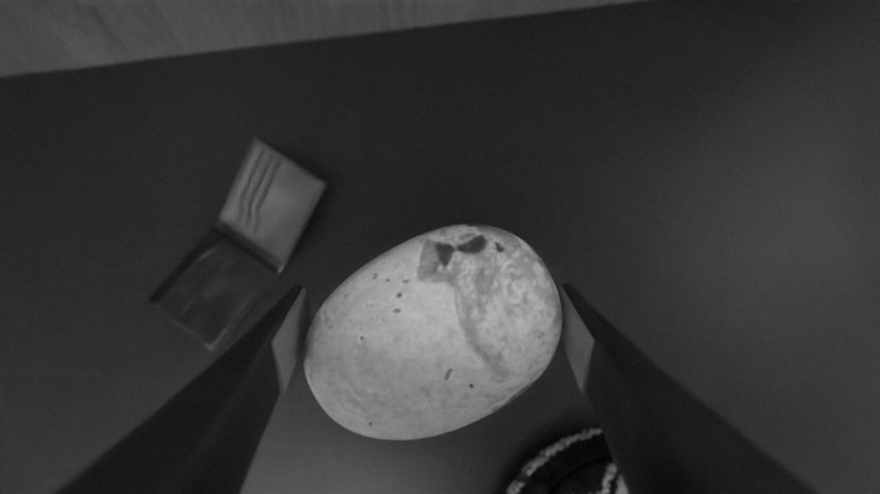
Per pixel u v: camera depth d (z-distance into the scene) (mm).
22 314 433
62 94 496
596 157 528
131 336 436
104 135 488
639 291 488
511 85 545
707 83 568
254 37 519
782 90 575
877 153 560
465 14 554
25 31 452
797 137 557
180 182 480
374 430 146
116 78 506
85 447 408
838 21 612
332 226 481
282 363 134
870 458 460
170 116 499
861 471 456
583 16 581
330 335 141
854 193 542
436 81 538
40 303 437
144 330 438
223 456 98
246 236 465
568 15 579
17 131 481
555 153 525
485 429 439
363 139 510
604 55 567
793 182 540
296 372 439
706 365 473
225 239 462
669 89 561
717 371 472
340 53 538
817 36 603
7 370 420
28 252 449
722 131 551
